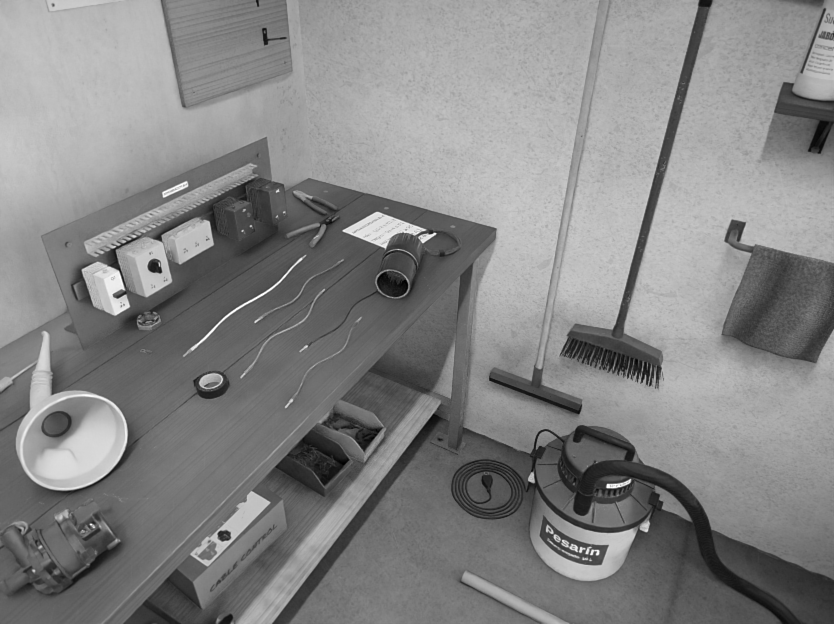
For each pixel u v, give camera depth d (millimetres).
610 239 1604
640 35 1335
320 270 1508
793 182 1330
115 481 978
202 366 1208
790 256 1333
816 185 1311
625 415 1863
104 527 830
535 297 1812
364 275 1494
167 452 1029
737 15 1232
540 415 2035
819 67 1110
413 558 1817
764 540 1837
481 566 1801
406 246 1432
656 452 1874
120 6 1268
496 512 1949
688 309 1594
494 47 1506
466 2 1485
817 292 1331
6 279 1231
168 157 1487
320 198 1839
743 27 1237
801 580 1787
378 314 1363
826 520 1700
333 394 1160
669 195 1474
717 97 1321
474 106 1608
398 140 1777
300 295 1417
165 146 1470
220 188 1430
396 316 1358
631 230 1564
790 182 1333
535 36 1445
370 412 1885
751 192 1381
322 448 1838
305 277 1481
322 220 1724
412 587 1744
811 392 1541
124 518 923
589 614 1691
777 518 1776
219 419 1093
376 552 1831
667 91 1364
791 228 1377
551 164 1582
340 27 1688
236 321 1331
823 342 1386
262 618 1444
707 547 1572
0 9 1078
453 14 1515
